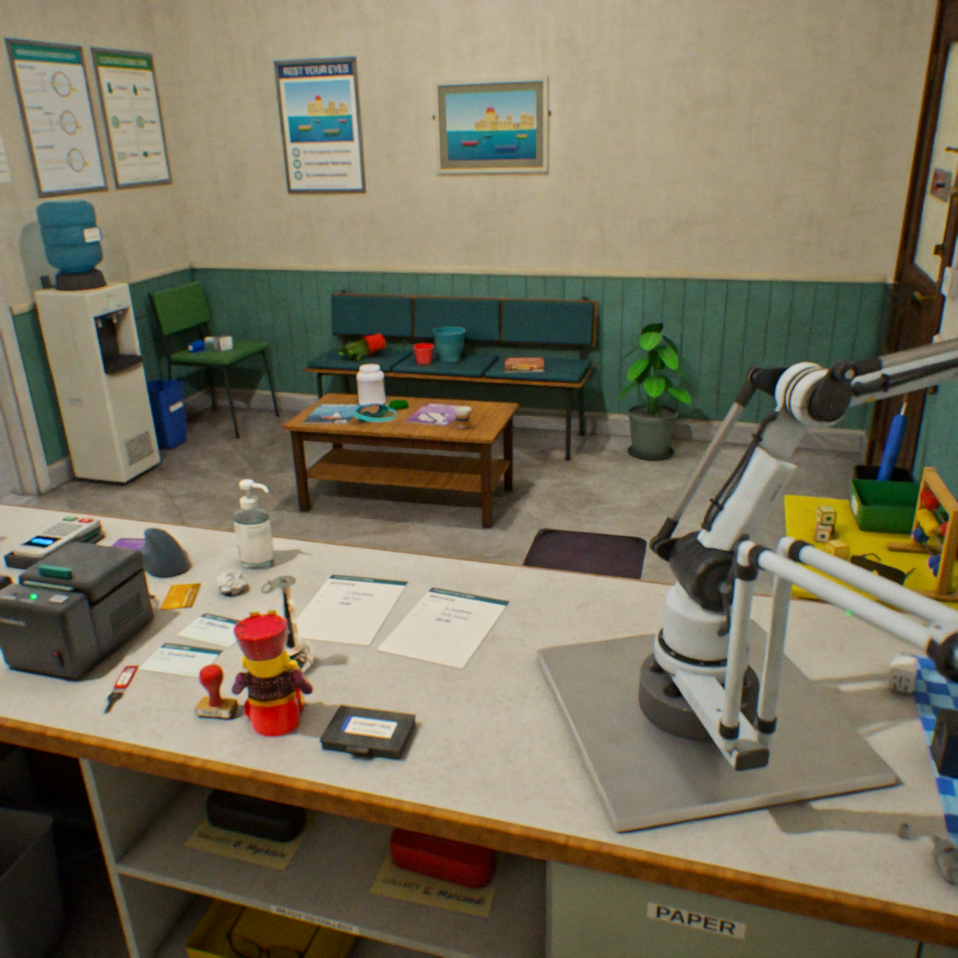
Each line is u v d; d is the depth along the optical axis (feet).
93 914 6.522
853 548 8.213
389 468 13.424
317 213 16.369
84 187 14.580
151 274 16.389
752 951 3.213
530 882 4.136
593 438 16.072
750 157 13.818
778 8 12.944
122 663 4.350
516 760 3.604
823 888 2.968
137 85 15.617
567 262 15.319
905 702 3.888
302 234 16.624
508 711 3.907
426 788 3.466
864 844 3.137
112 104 15.057
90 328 13.456
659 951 3.354
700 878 3.062
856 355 14.453
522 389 16.464
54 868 6.129
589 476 14.348
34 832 6.183
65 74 13.984
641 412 15.081
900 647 4.291
